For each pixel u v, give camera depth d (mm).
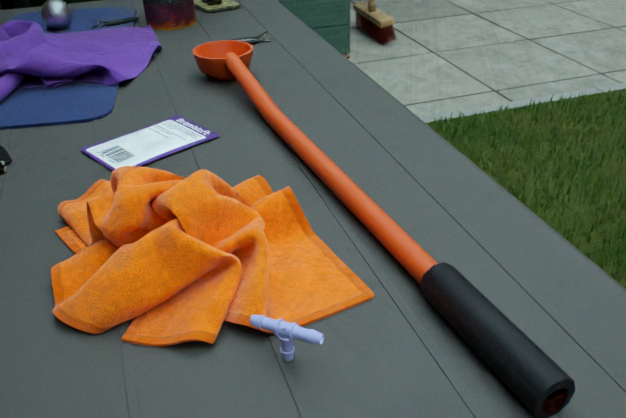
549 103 2173
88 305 394
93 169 581
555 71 2436
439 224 495
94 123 666
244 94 730
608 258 1424
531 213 508
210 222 422
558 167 1787
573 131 1983
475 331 364
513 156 1848
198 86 754
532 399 326
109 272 397
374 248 469
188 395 353
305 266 444
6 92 713
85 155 605
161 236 401
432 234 483
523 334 357
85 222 483
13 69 718
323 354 378
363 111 683
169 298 413
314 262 450
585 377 360
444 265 407
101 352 383
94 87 746
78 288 427
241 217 436
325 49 863
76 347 387
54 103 707
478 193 534
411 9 3227
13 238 488
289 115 677
